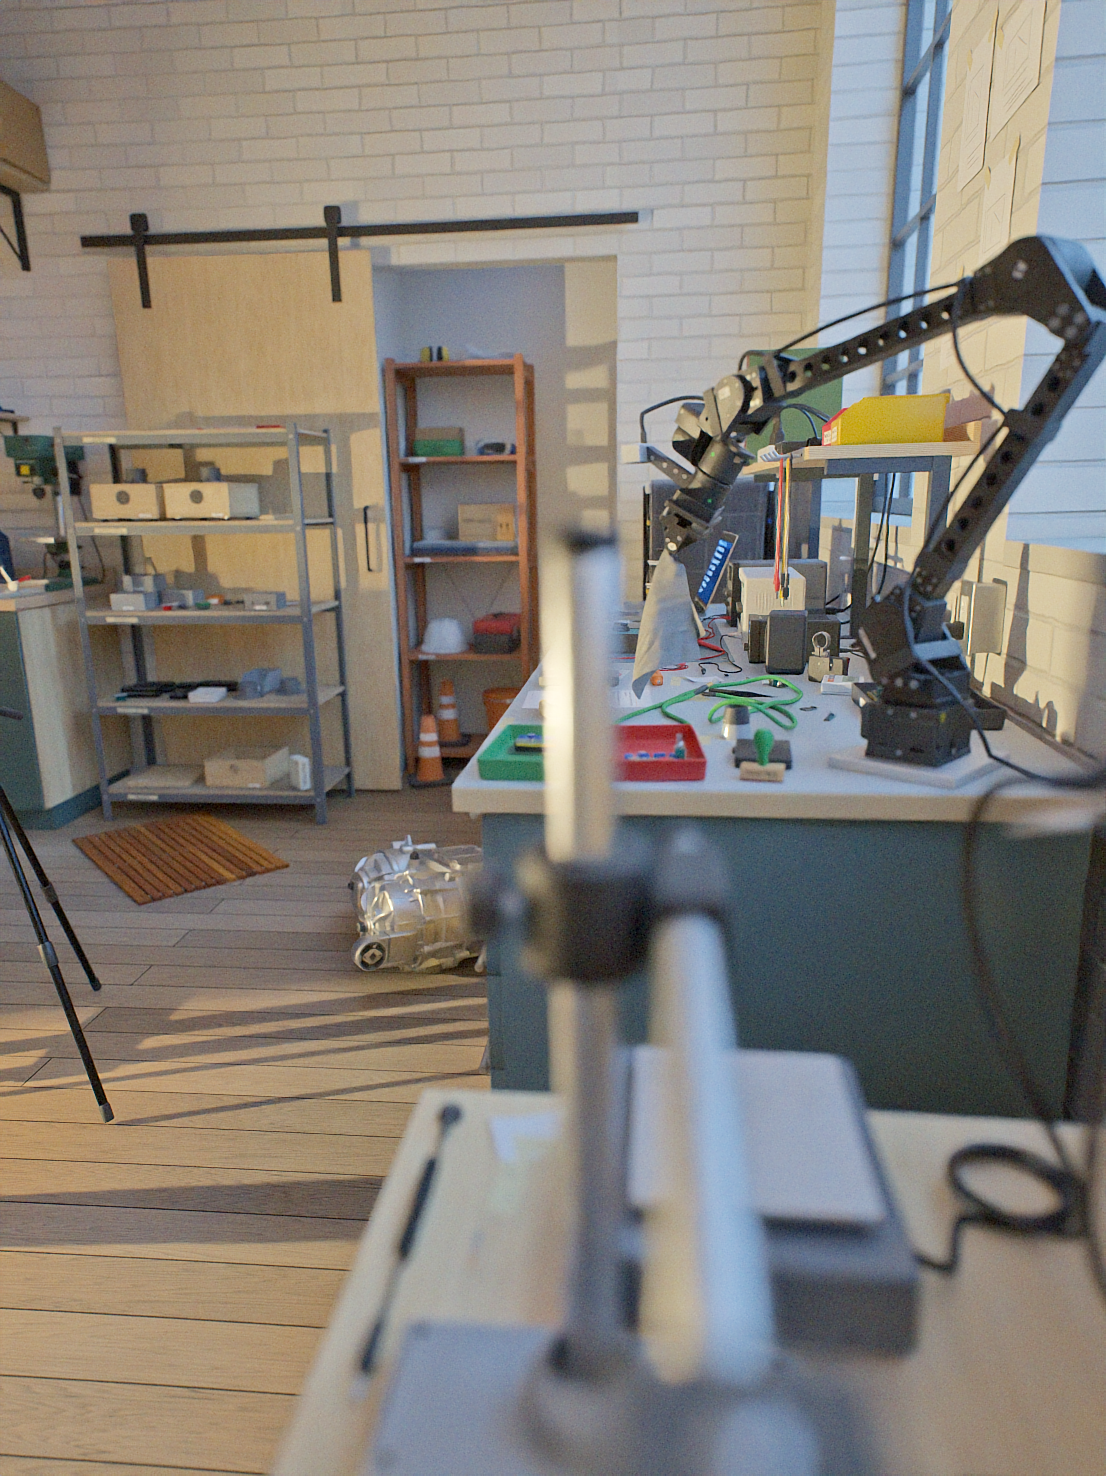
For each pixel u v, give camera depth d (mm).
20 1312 1599
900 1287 504
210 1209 1810
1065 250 999
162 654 4287
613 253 3786
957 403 1821
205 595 4205
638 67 3637
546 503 4664
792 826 1159
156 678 4392
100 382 4119
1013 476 1079
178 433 3622
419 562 4708
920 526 2064
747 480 3313
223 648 4250
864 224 3357
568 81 3672
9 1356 1520
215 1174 1902
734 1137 250
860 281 3397
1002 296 1030
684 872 392
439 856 2793
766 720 1494
